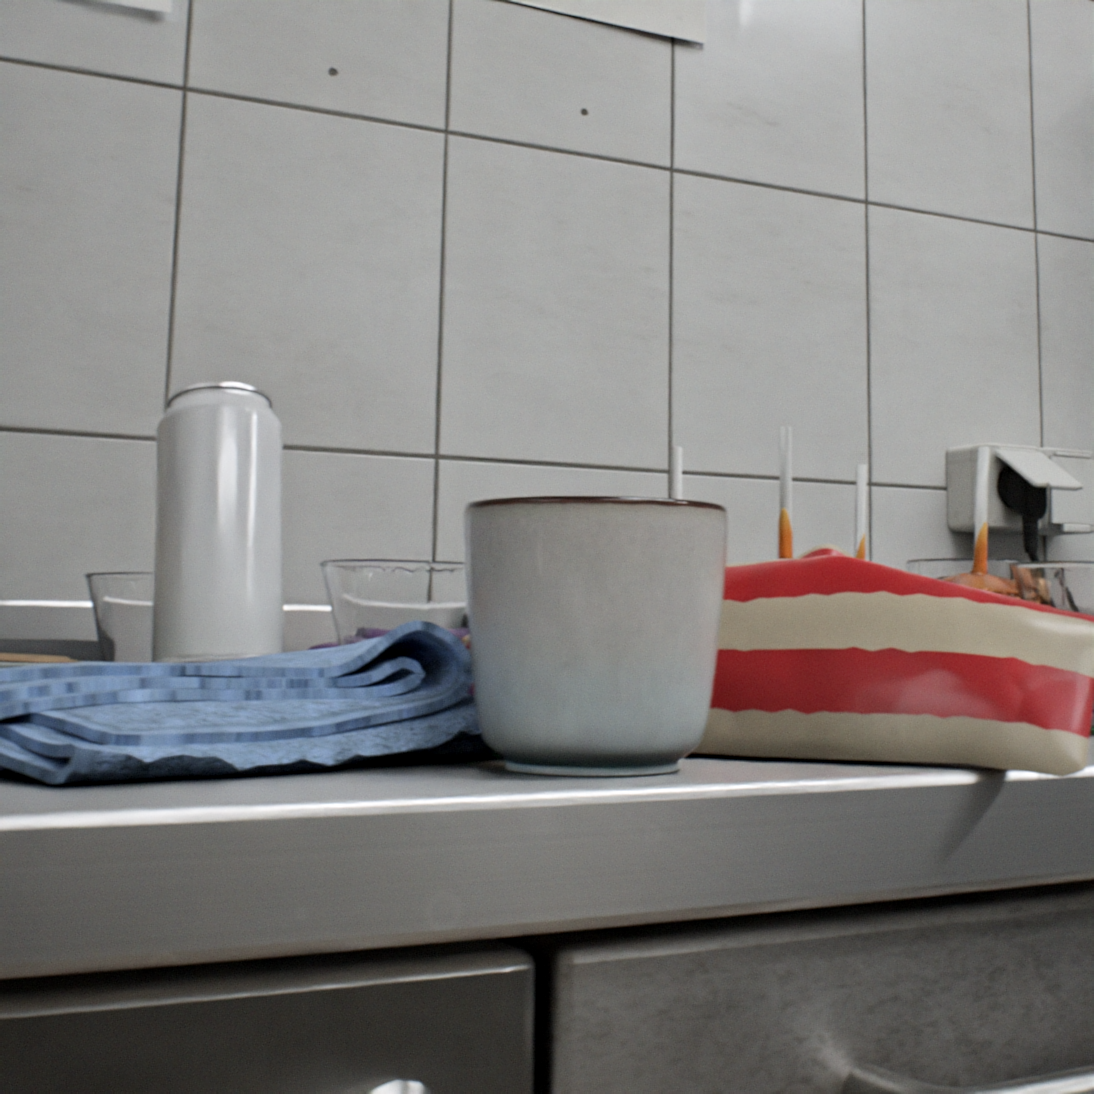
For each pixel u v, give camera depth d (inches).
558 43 52.96
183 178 46.21
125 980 17.30
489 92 51.46
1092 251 63.85
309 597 46.44
